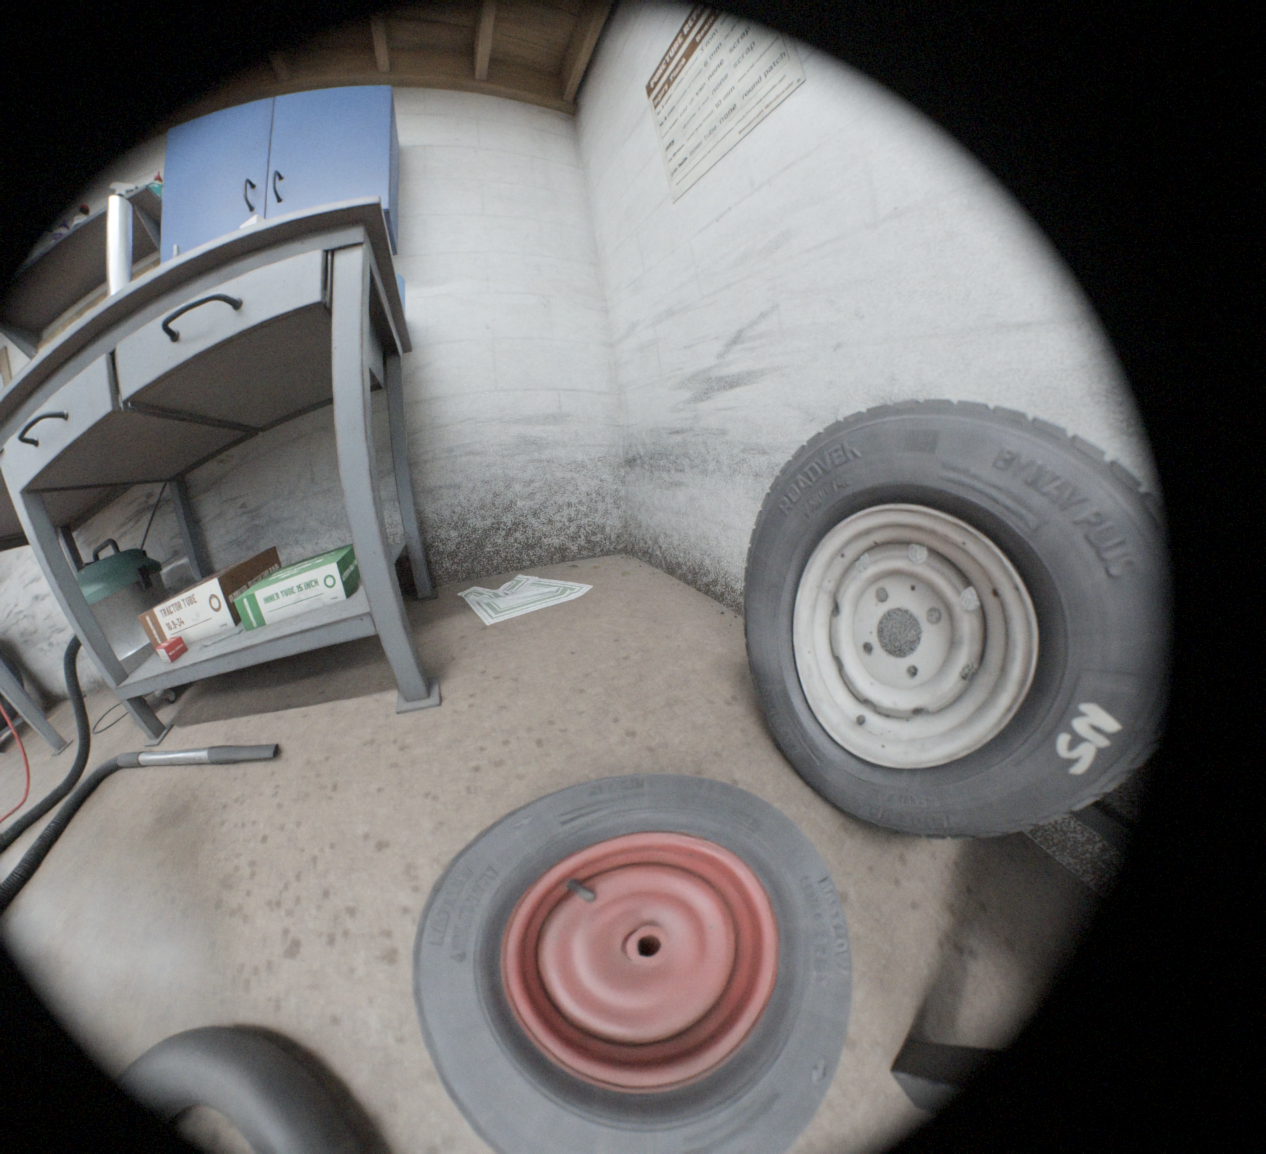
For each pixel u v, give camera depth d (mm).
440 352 690
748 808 201
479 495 974
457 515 980
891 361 136
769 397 404
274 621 443
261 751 353
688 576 898
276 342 209
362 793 345
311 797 319
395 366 610
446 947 121
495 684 574
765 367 371
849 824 190
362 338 242
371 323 400
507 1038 62
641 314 608
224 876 151
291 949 114
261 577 589
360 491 352
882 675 195
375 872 238
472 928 139
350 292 190
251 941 99
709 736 403
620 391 910
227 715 453
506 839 216
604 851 213
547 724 474
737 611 719
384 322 426
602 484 1083
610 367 867
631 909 171
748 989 70
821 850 183
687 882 181
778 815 182
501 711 508
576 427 956
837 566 232
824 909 88
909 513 118
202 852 162
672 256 367
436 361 703
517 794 360
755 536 322
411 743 444
